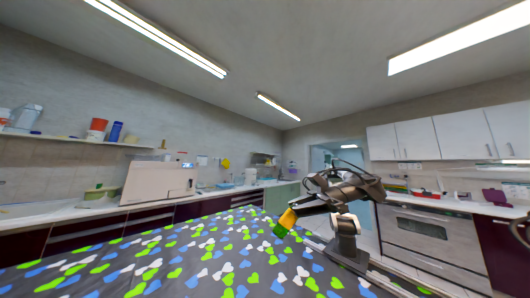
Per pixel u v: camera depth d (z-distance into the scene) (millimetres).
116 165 1211
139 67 1275
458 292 928
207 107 1946
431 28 855
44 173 948
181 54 1045
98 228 812
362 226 1936
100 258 401
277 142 3212
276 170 2980
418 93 1590
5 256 602
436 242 1067
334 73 1288
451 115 1269
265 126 2927
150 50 1079
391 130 1580
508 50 996
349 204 3074
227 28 888
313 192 316
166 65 1240
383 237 1301
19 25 904
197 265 383
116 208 854
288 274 360
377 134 1675
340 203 218
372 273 354
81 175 1064
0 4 784
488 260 902
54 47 1038
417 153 1390
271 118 2563
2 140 854
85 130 1106
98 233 801
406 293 302
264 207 1897
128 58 1168
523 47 969
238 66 1229
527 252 817
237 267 379
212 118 1988
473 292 931
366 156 1963
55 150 990
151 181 985
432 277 1052
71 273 345
